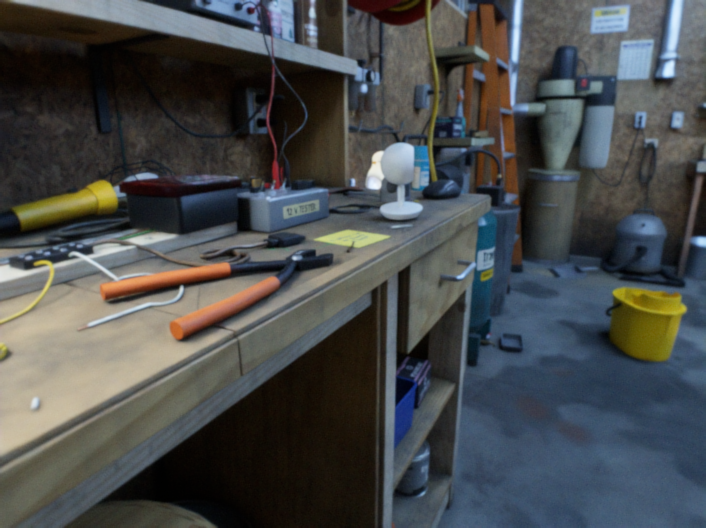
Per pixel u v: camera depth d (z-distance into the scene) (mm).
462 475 1376
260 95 1090
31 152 721
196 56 901
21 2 463
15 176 705
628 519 1194
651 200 3487
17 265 406
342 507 775
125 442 246
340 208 852
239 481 908
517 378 1927
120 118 852
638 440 1512
